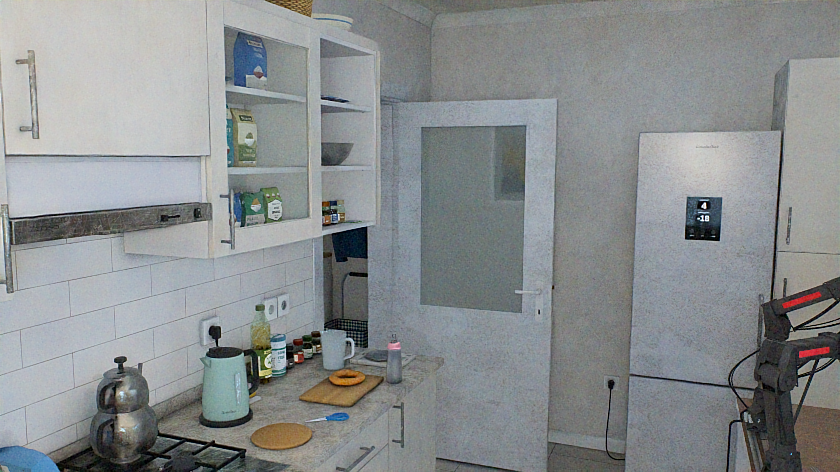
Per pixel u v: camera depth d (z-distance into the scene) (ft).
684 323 10.486
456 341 12.470
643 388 10.825
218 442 6.532
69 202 4.835
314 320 9.975
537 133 11.553
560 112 12.985
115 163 5.203
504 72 13.318
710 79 11.934
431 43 13.830
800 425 8.058
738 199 10.017
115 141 5.068
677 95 12.165
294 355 8.977
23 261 5.584
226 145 6.270
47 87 4.516
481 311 12.229
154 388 7.038
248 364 8.499
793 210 9.951
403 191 12.524
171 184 5.772
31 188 4.552
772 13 11.467
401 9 12.305
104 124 4.966
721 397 10.392
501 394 12.273
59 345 5.944
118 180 5.238
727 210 10.089
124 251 6.576
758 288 10.038
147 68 5.327
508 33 13.209
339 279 15.233
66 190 4.807
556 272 13.335
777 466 5.750
